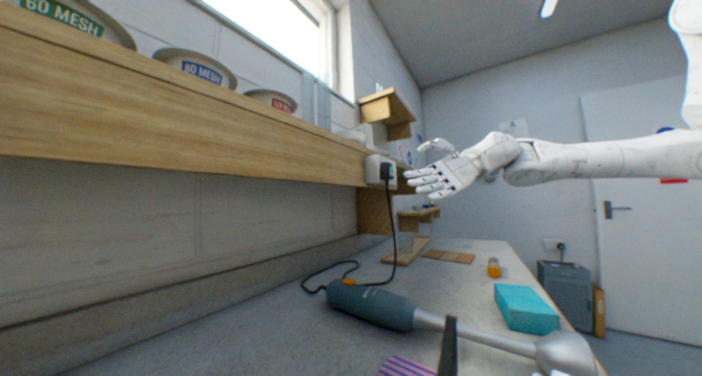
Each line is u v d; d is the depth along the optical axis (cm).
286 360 24.7
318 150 40.0
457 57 175.1
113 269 26.3
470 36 149.0
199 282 34.4
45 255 21.0
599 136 129.2
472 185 196.1
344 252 74.3
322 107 72.4
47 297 20.7
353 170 50.8
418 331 29.9
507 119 177.7
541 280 141.5
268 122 30.3
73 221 23.3
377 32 128.6
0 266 18.1
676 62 108.8
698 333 92.8
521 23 132.6
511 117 175.6
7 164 18.9
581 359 15.9
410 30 146.0
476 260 62.9
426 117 228.5
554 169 34.8
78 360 21.1
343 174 46.9
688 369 80.9
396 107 98.7
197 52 24.5
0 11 10.4
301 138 36.2
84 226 24.1
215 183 40.3
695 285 95.5
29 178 20.3
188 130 21.0
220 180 41.2
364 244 87.5
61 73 13.1
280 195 54.5
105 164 15.8
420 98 233.4
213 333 29.8
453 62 182.6
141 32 30.2
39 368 18.4
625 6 109.4
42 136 12.3
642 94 113.8
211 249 38.6
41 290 20.5
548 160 34.8
